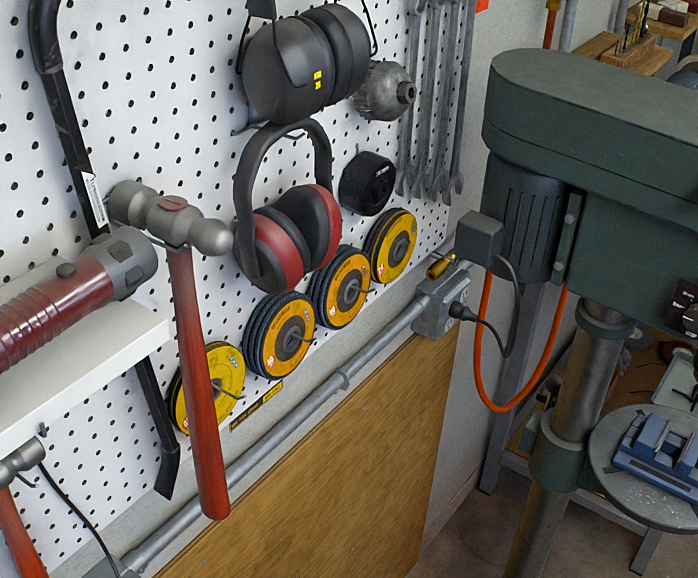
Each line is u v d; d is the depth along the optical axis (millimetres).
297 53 704
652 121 898
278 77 708
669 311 977
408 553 2058
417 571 2163
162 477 907
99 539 870
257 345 951
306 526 1404
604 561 2202
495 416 2298
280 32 703
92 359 567
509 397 2144
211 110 765
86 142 651
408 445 1696
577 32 1628
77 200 668
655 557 2214
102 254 593
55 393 538
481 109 1362
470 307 1719
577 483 1291
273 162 883
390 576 2005
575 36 1627
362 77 787
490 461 2308
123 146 688
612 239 1008
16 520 706
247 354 970
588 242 1032
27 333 539
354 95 966
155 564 1050
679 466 1139
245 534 1213
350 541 1634
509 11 1303
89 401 780
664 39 2322
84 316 587
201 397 771
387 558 1914
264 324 948
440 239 1368
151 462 910
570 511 2346
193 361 746
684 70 2147
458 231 1096
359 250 1079
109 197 692
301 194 854
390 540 1872
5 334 527
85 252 598
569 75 998
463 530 2281
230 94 778
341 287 1056
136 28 645
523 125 981
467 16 1105
